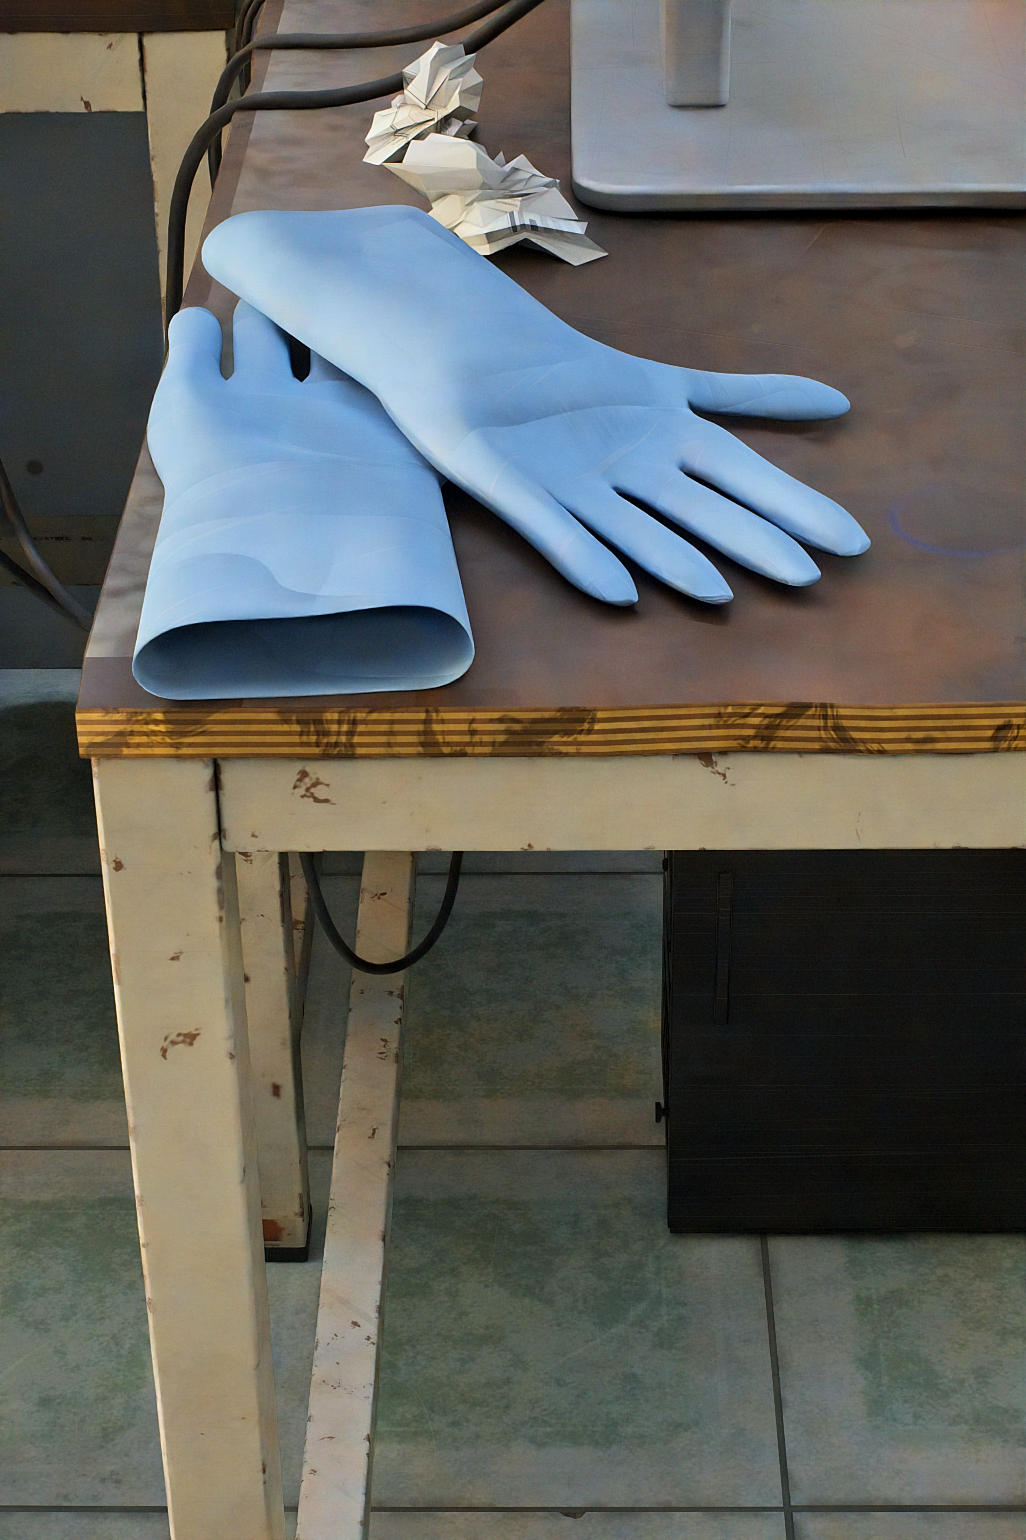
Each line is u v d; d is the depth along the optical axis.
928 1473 1.588
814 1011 1.656
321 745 0.775
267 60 1.211
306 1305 1.707
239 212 1.068
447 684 0.779
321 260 0.940
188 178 1.181
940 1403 1.632
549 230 1.018
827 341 0.963
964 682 0.776
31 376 2.209
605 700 0.771
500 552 0.842
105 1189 1.798
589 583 0.807
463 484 0.849
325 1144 1.831
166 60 1.368
